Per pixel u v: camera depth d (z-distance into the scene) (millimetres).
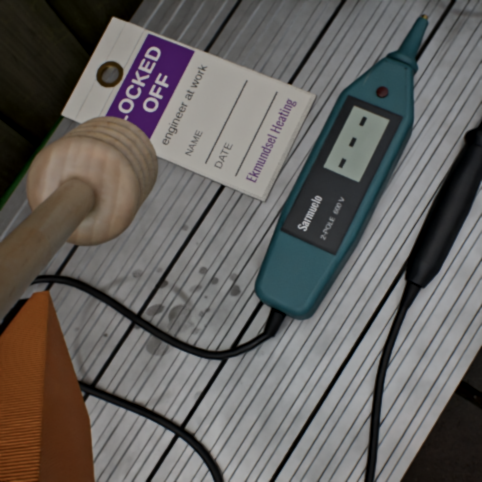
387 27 457
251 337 431
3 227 471
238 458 417
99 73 481
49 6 618
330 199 409
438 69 446
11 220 471
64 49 669
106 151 128
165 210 455
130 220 132
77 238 133
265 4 474
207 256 446
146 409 427
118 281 451
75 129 139
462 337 410
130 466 427
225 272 442
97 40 719
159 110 468
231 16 483
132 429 430
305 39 464
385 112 414
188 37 479
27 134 704
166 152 461
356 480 403
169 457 425
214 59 469
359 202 406
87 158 128
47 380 62
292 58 463
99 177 129
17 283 89
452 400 878
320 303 421
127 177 129
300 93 454
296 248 407
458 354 408
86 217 131
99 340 445
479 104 437
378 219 433
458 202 406
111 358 448
